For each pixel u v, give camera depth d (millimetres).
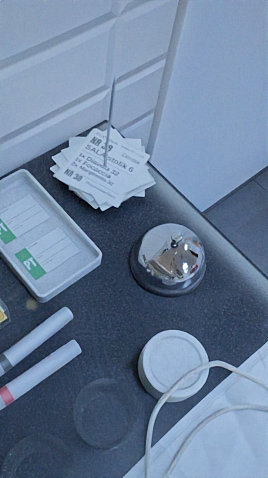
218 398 529
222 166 1557
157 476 487
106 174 627
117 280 583
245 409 527
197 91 1088
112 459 490
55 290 549
